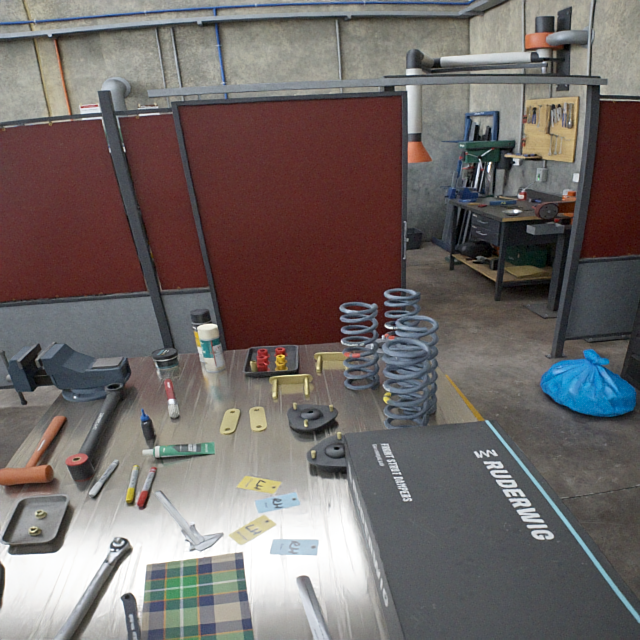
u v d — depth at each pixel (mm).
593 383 2671
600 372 2706
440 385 1621
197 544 1038
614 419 2663
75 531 1086
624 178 2855
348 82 2412
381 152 2601
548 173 4679
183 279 2869
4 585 934
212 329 1719
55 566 985
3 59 5329
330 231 2771
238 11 5380
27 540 1055
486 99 5653
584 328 3321
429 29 5661
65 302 2852
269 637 820
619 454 2379
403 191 2698
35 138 2442
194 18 5222
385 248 2852
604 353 3413
